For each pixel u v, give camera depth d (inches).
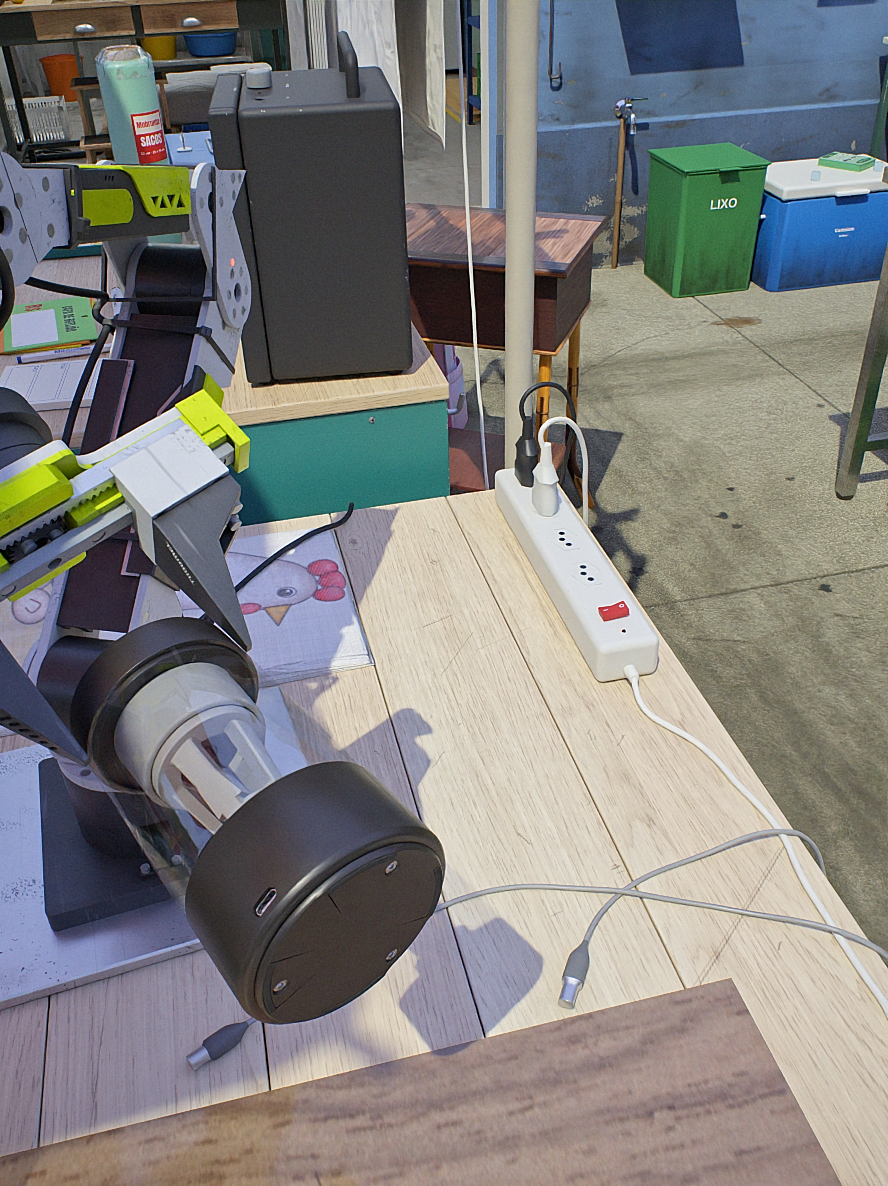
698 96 144.01
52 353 44.73
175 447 16.60
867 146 153.68
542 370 80.09
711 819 27.91
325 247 38.99
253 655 33.68
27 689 14.70
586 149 144.07
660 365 124.97
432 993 23.88
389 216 38.67
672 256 141.11
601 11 134.99
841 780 69.04
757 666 78.86
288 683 32.98
